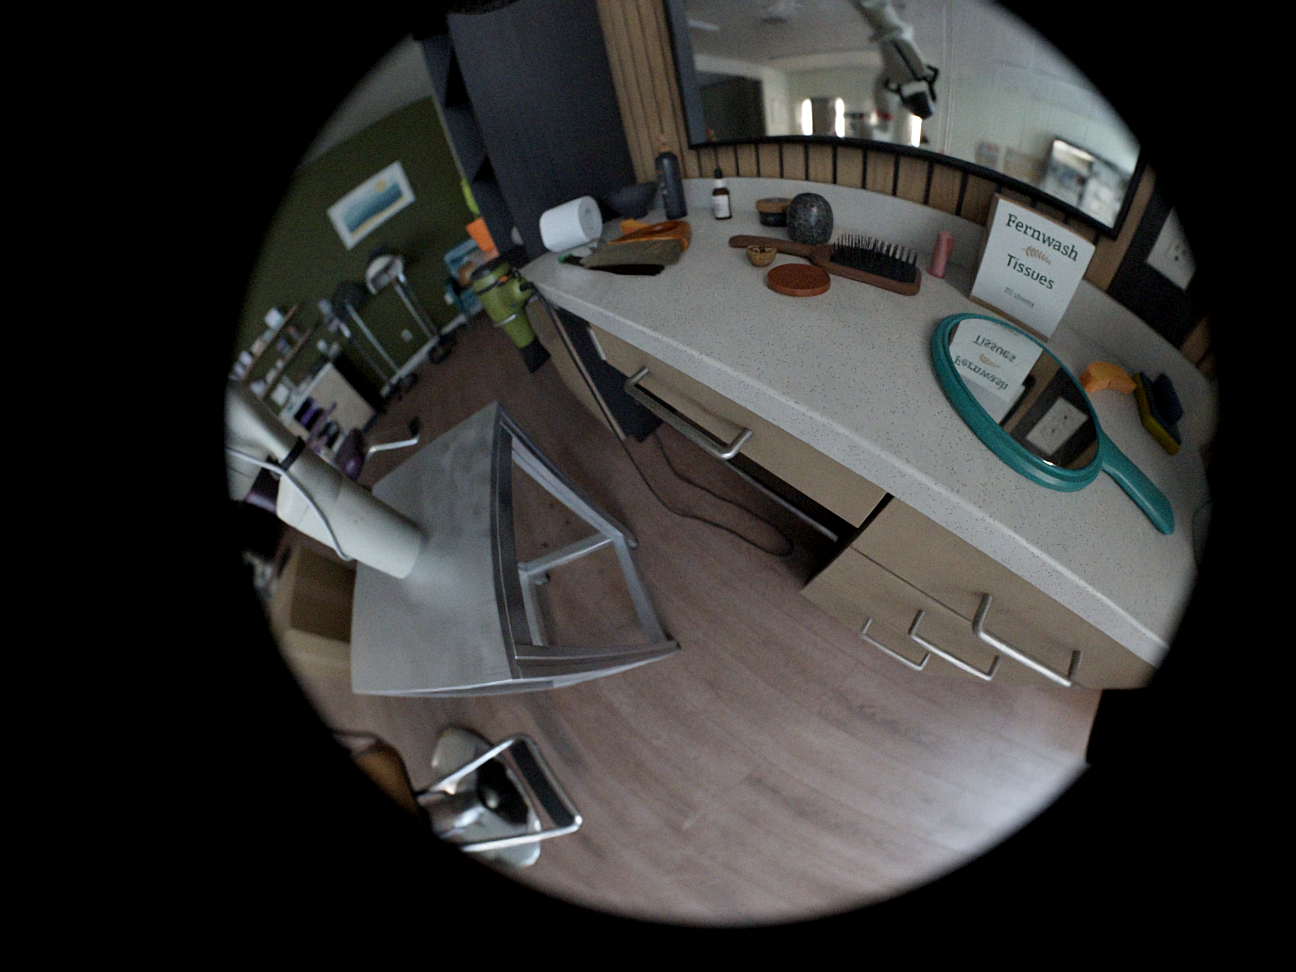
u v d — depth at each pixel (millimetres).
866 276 264
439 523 271
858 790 350
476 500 290
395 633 168
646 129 462
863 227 376
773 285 267
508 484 353
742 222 441
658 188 579
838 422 172
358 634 149
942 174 237
